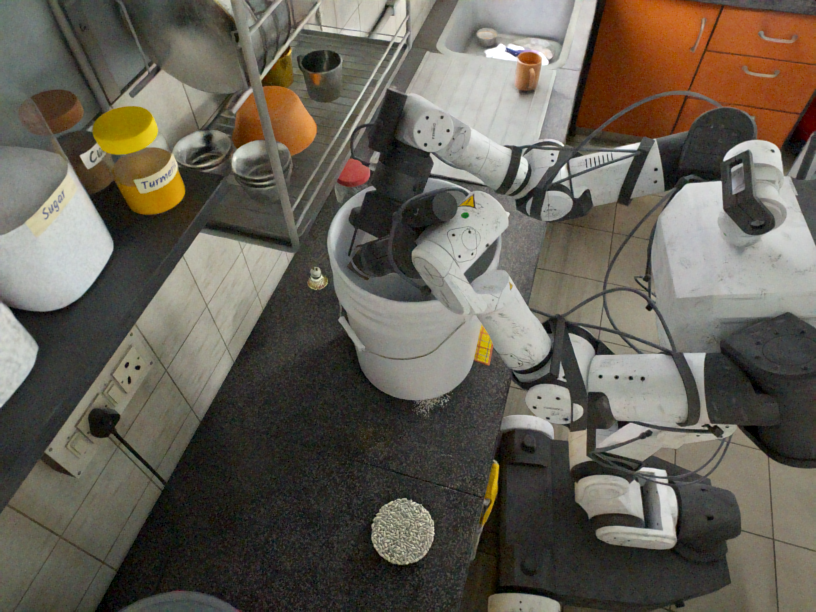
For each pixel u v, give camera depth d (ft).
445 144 2.992
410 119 2.954
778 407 2.251
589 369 2.667
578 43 6.843
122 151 1.953
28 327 1.887
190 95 3.136
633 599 5.295
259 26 2.288
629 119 9.518
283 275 4.820
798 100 8.510
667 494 5.300
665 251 2.898
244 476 3.804
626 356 2.649
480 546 6.130
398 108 2.983
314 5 2.858
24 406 1.716
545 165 3.333
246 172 2.964
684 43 8.378
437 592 3.365
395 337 3.360
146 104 2.827
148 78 2.518
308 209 3.099
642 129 9.584
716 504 5.177
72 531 3.003
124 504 3.390
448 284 2.349
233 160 2.865
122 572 3.469
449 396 4.118
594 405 2.583
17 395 1.738
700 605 5.750
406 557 3.436
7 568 2.632
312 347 4.390
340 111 3.394
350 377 4.228
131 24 2.362
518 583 5.268
